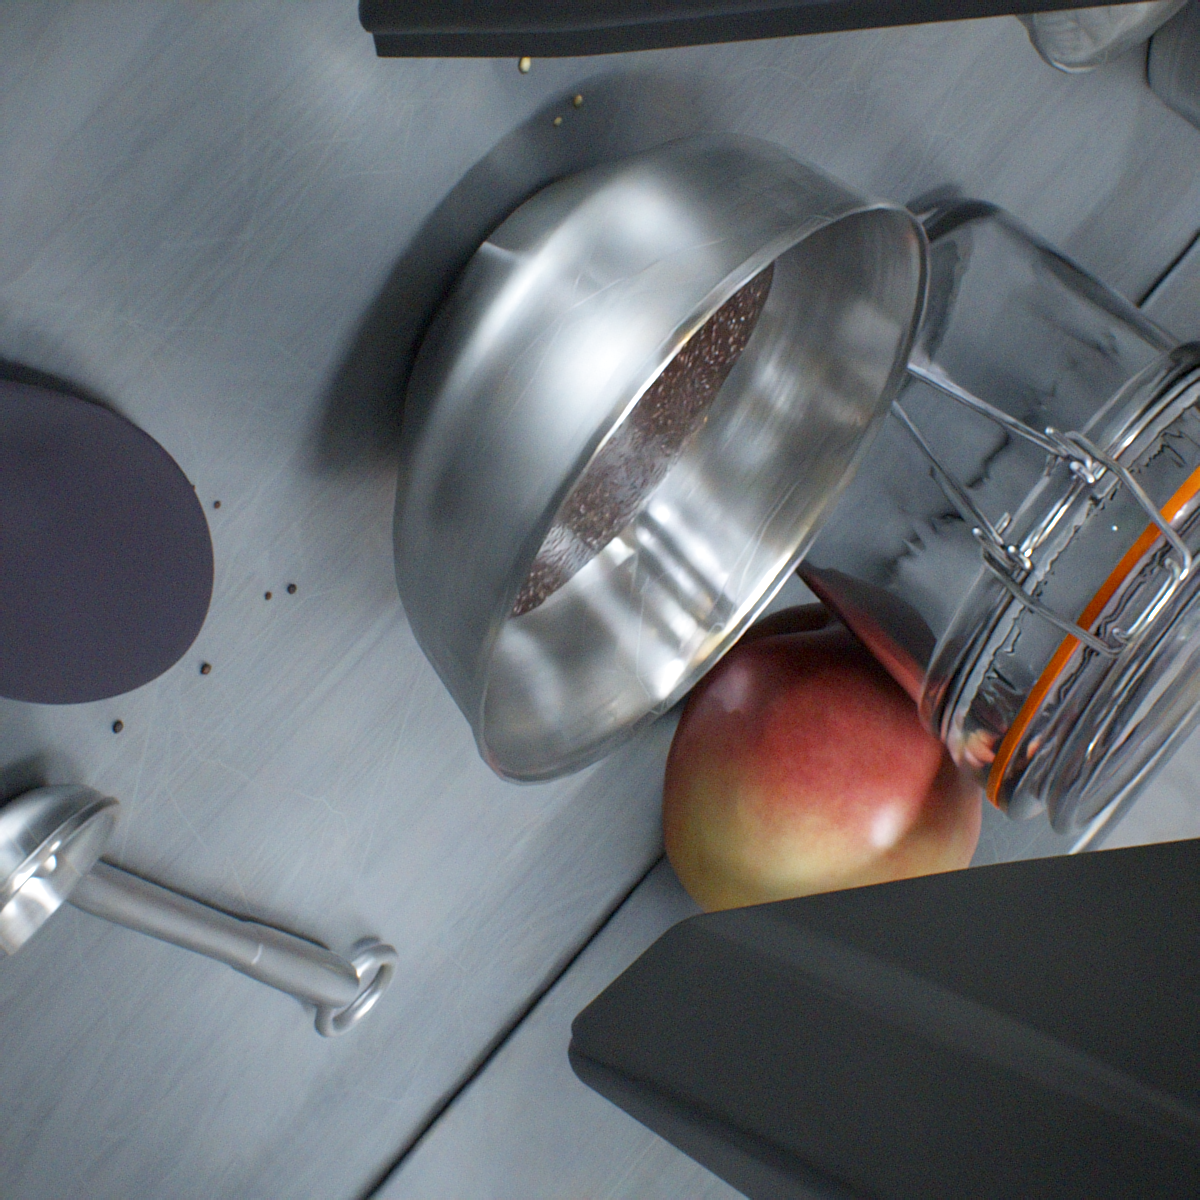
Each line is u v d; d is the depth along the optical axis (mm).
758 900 446
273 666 316
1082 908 112
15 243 213
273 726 329
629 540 342
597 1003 112
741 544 340
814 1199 99
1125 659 365
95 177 217
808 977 111
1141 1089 99
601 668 331
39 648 252
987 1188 95
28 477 234
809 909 116
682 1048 107
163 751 305
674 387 313
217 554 283
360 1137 503
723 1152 103
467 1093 543
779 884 440
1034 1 65
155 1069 376
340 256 262
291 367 269
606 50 80
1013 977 108
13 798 280
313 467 289
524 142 280
